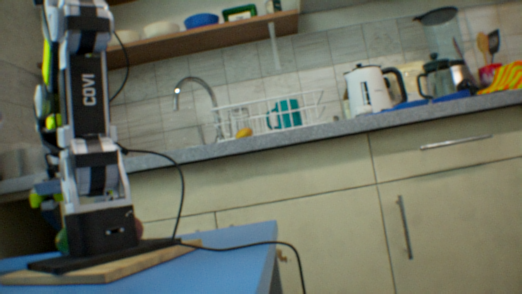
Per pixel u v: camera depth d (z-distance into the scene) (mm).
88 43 550
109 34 569
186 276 408
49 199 742
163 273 443
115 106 1791
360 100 1451
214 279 374
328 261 1097
